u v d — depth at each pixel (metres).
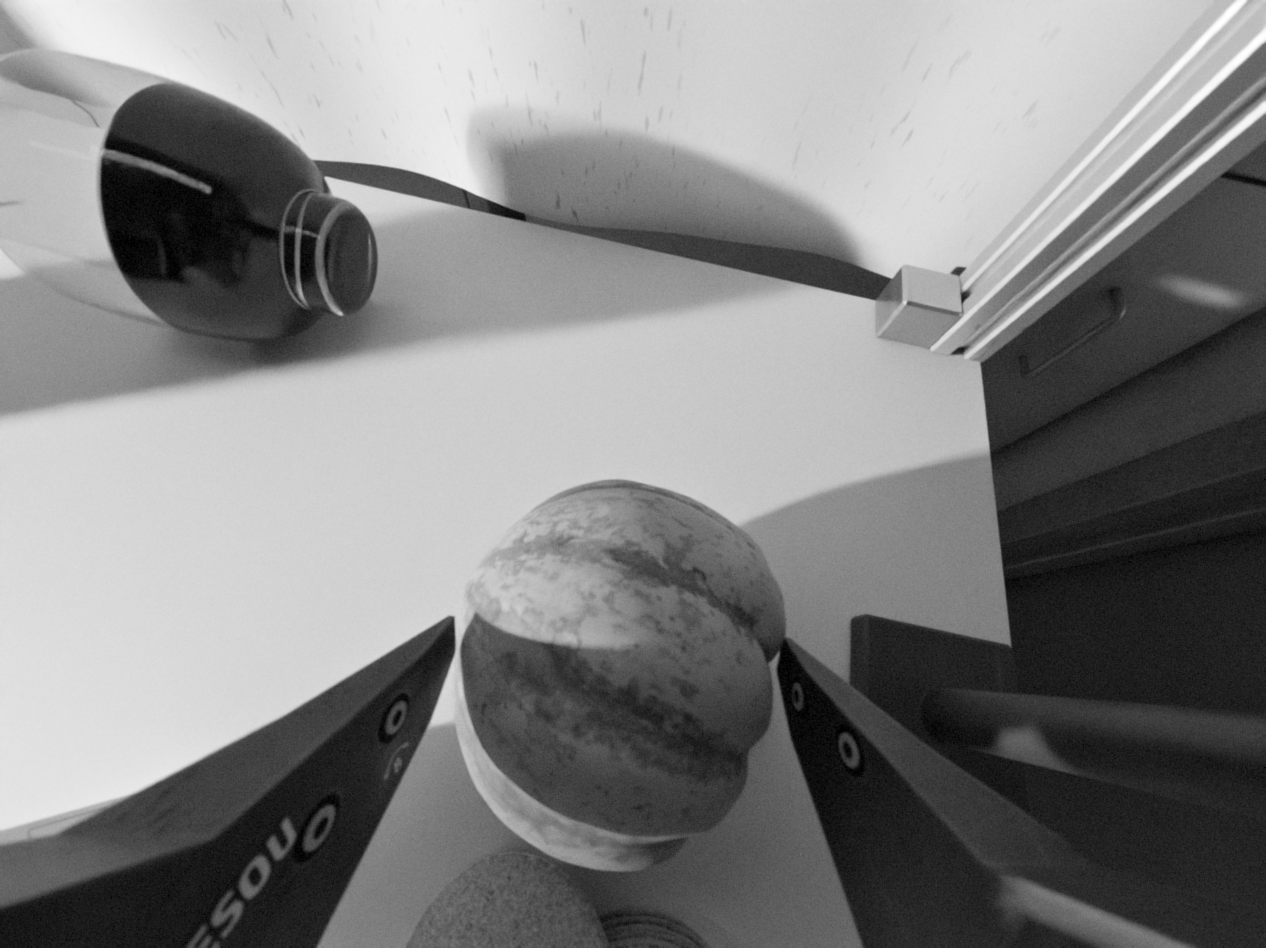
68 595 0.163
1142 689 0.535
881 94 0.190
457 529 0.185
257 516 0.180
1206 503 0.464
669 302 0.240
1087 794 0.569
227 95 0.226
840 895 0.151
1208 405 0.455
